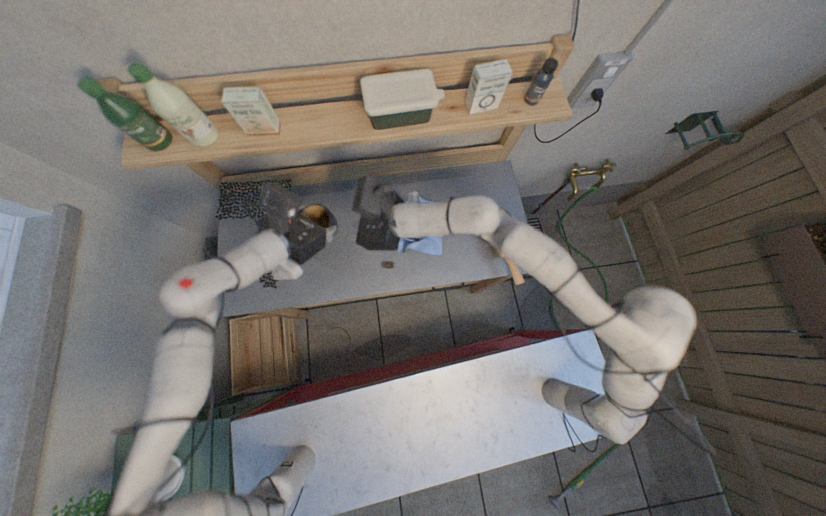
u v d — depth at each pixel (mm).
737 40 811
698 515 1532
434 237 1043
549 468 1578
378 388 966
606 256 1912
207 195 1179
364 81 664
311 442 920
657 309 405
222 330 1620
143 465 328
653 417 1656
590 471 1578
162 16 552
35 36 553
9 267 822
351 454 913
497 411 954
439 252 1040
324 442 920
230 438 966
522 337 1550
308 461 854
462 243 1057
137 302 1120
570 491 1551
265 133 705
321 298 993
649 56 820
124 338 1048
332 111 736
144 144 664
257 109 629
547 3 635
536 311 1806
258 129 690
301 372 1685
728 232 1363
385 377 1483
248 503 449
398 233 589
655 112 1082
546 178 1496
